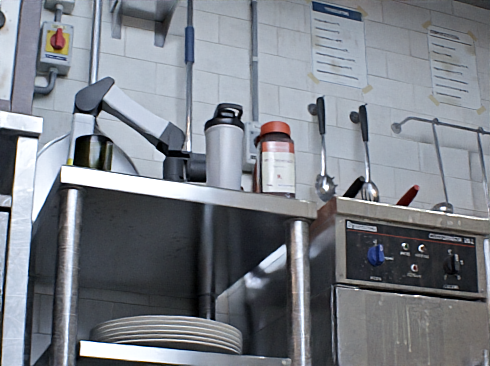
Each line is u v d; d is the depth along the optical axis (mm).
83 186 1869
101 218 2032
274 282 2351
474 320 2135
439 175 3105
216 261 2304
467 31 3380
